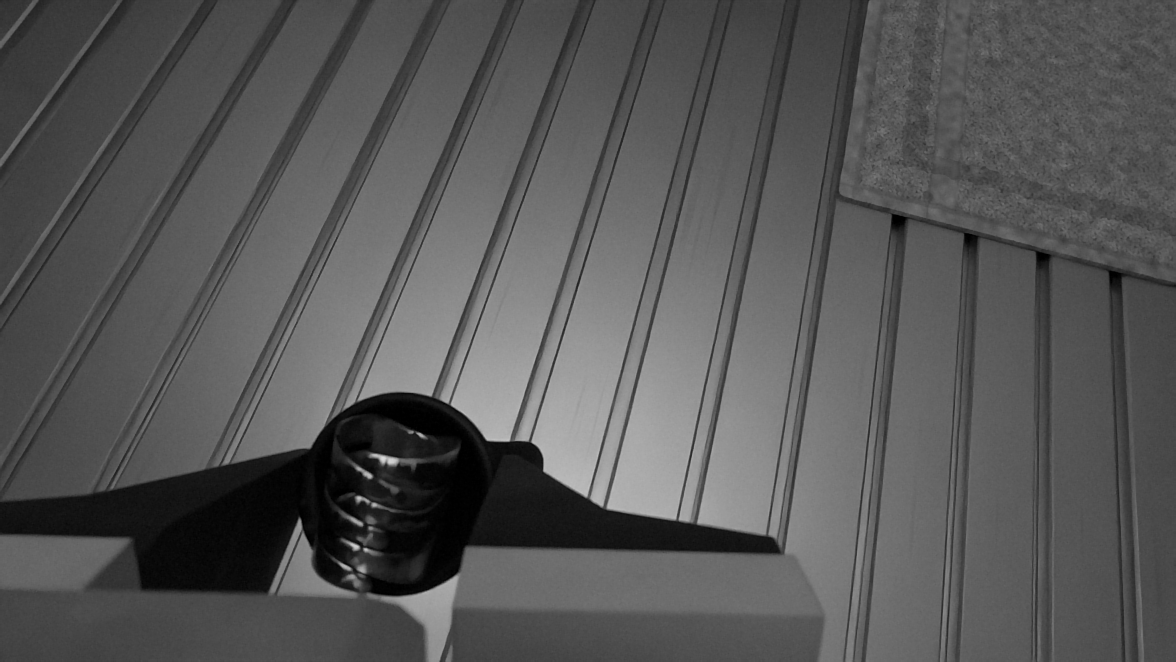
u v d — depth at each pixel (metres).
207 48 0.495
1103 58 0.565
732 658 0.079
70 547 0.083
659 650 0.079
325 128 0.479
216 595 0.057
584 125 0.499
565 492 0.118
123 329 0.413
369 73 0.499
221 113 0.484
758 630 0.079
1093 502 0.426
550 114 0.515
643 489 0.405
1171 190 0.519
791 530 0.404
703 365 0.437
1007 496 0.423
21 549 0.082
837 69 0.540
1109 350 0.468
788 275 0.467
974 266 0.487
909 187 0.498
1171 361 0.469
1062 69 0.556
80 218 0.437
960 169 0.509
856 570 0.410
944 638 0.400
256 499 0.120
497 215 0.465
